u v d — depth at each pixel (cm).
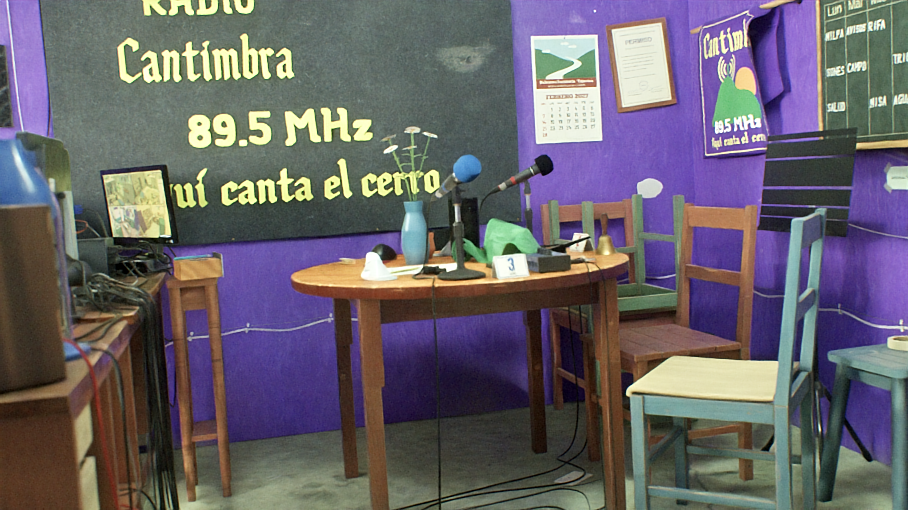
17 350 131.7
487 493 291.1
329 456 340.6
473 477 307.9
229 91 354.3
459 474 311.8
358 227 370.0
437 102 374.0
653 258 404.6
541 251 250.3
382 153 370.2
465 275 238.5
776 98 341.0
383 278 248.7
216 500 299.7
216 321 297.0
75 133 342.2
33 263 132.9
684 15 399.9
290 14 357.7
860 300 303.3
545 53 385.4
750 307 285.5
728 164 377.6
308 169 363.6
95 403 164.1
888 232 287.7
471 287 232.1
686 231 320.3
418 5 369.4
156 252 321.4
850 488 278.0
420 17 369.9
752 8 336.6
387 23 366.9
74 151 342.6
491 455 330.7
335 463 331.8
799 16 323.7
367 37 365.4
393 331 379.0
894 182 283.3
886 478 284.7
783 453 218.8
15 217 131.1
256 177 359.0
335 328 308.5
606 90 393.7
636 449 237.1
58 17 338.0
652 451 247.3
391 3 366.7
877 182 290.9
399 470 319.7
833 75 305.9
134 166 348.0
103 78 343.2
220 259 295.4
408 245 287.0
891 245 286.8
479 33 376.2
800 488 280.4
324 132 364.0
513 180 303.5
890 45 278.6
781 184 299.2
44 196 152.1
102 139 344.6
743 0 357.6
